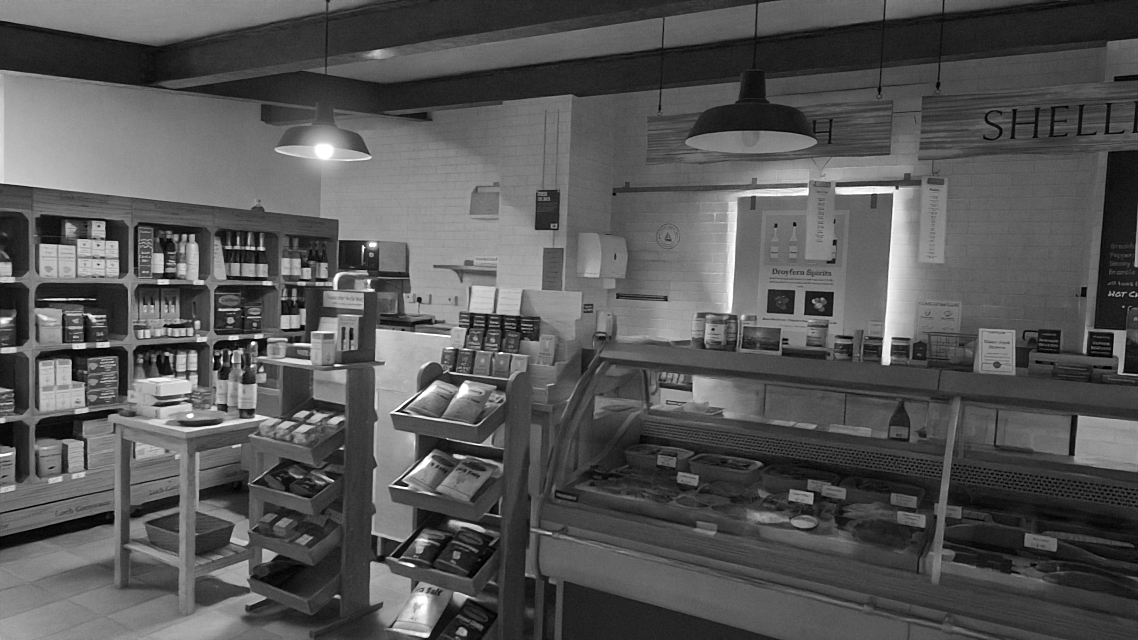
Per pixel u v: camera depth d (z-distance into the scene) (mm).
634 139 6150
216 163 6934
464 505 2731
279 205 7542
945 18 4398
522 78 5922
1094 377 2463
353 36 4086
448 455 2992
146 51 4923
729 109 2546
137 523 4452
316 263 5587
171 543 3477
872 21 4583
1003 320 4890
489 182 6882
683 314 5985
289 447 3180
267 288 5298
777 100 5338
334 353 3203
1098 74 4497
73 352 4449
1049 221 4748
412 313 7137
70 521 4440
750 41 4956
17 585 3560
